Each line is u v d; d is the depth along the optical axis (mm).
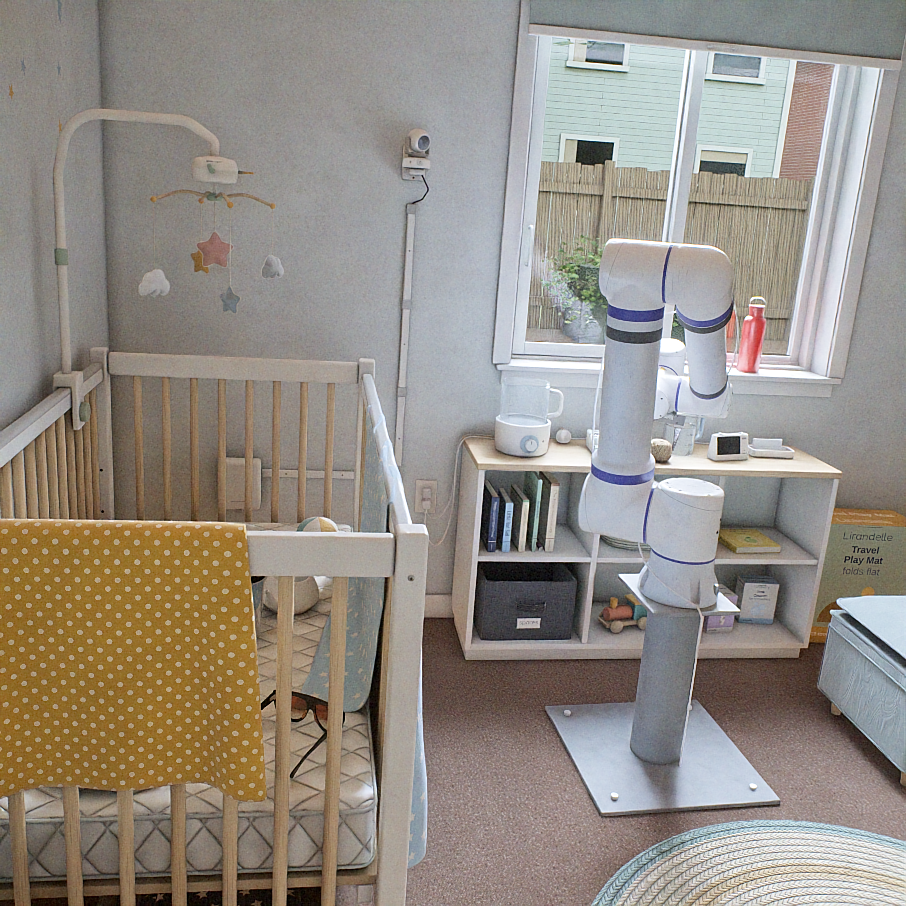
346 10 2598
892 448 3212
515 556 2771
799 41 2748
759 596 3079
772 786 2329
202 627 1232
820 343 3133
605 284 2060
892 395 3156
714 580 2257
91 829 1352
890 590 3113
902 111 2892
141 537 1189
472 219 2803
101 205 2611
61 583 1190
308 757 1514
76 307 2373
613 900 1899
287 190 2708
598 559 2809
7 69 1807
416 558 1250
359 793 1432
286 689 1290
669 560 2224
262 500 2954
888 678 2382
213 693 1253
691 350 2242
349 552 1243
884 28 2772
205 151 2649
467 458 2878
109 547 1183
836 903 1934
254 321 2798
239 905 1706
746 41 2727
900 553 3078
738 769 2370
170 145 2632
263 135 2658
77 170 2344
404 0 2611
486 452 2778
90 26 2432
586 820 2151
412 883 1916
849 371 3110
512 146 2745
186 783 1304
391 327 2859
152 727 1261
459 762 2339
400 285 2828
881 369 3124
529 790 2247
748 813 2217
